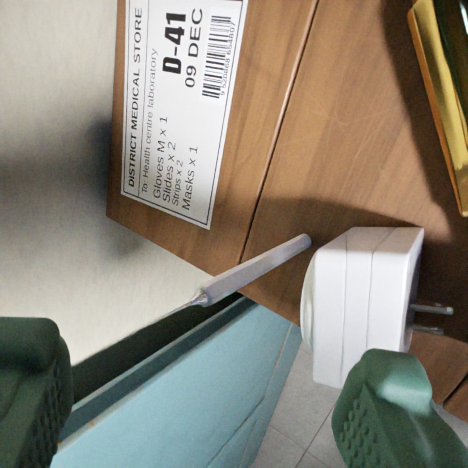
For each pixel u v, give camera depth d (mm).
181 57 241
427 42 151
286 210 236
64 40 250
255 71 217
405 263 138
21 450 59
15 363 73
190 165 267
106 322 446
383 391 84
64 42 251
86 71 273
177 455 613
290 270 249
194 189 272
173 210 291
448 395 217
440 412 993
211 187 263
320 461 1307
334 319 163
